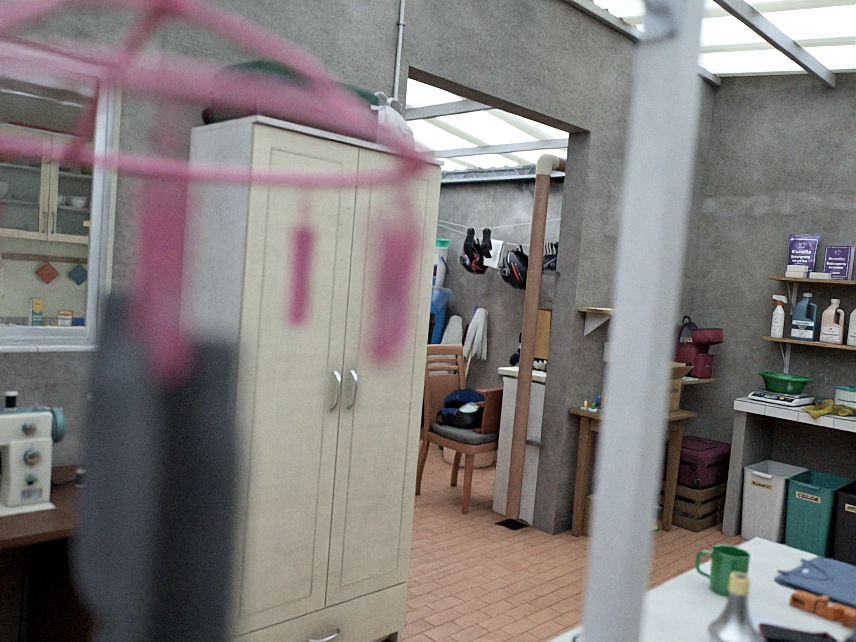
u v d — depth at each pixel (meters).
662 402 0.771
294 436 2.296
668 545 4.100
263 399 2.202
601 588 0.778
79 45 2.118
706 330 4.615
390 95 2.956
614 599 0.767
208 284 2.272
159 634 0.294
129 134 2.244
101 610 0.500
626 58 4.150
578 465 4.100
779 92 4.650
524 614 3.098
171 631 0.294
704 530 4.417
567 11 3.722
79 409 2.223
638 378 0.751
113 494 0.237
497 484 4.432
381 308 0.337
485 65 3.333
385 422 2.565
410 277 0.445
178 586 0.289
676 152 0.737
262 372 2.190
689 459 4.404
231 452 0.279
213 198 2.257
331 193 2.300
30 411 1.828
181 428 0.277
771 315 4.665
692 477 4.390
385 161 2.442
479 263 6.098
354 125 0.299
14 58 0.242
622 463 0.762
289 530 2.320
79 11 2.108
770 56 4.270
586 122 3.937
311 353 2.310
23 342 2.131
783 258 4.618
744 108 4.811
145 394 0.254
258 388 2.186
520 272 5.722
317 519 2.393
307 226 0.523
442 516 4.281
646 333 0.745
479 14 3.272
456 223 6.704
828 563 1.842
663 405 0.773
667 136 0.731
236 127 2.161
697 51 0.746
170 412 0.275
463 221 6.642
